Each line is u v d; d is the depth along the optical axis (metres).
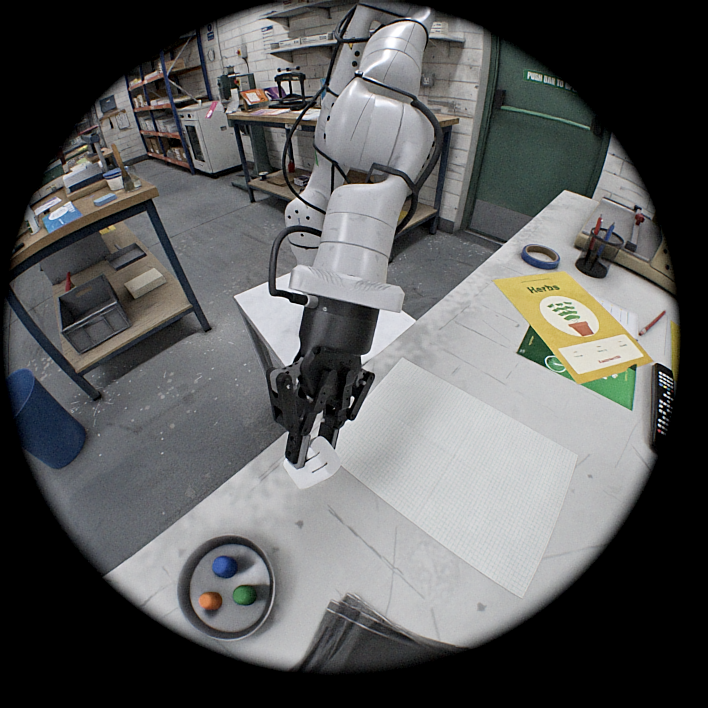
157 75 3.309
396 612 0.272
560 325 0.547
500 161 1.992
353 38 0.374
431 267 2.109
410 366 0.498
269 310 0.872
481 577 0.288
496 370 0.483
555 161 1.730
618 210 0.841
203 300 1.969
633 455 0.358
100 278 1.567
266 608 0.272
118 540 0.965
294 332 0.802
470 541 0.315
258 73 2.944
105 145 2.820
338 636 0.258
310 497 0.362
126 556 0.926
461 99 1.795
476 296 0.620
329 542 0.325
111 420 1.341
